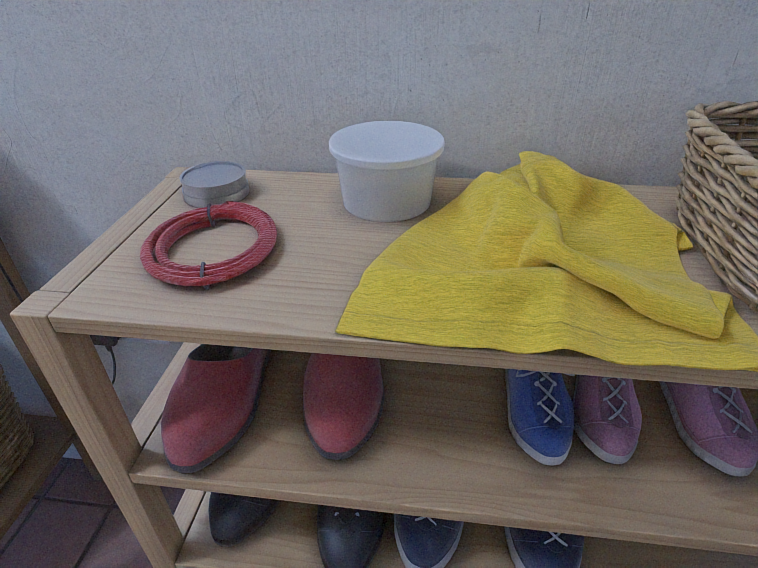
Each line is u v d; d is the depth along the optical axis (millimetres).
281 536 689
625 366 367
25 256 826
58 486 1090
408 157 492
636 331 385
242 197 584
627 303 389
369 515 648
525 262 419
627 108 574
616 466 543
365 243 503
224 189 563
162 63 614
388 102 605
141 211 568
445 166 642
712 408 539
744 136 516
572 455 555
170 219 517
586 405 558
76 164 712
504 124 602
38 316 419
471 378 650
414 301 410
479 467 545
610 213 519
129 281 456
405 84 591
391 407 614
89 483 1095
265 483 533
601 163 614
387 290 423
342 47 576
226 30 582
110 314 418
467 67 571
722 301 395
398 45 567
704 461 546
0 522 848
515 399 569
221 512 655
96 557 966
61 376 461
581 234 496
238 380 580
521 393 563
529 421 539
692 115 478
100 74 632
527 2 527
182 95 634
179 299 433
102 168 711
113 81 635
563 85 569
